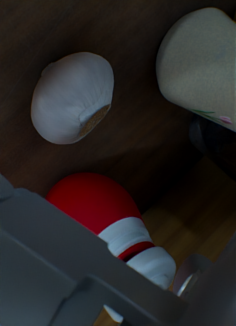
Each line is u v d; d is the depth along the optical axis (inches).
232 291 2.90
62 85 9.82
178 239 17.10
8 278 3.12
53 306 3.08
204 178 18.06
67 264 3.16
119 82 13.01
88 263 3.34
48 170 13.18
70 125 10.17
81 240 3.60
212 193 17.64
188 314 2.98
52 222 3.60
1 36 9.86
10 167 12.17
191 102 12.76
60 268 3.06
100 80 10.22
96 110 10.34
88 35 11.36
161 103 14.82
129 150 15.14
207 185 17.87
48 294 3.07
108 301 3.22
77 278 3.07
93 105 10.20
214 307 2.79
